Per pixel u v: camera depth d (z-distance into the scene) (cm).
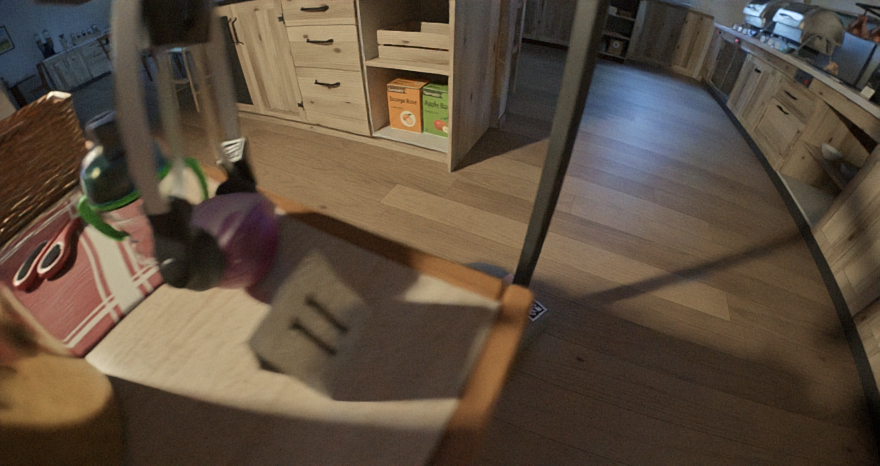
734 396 77.6
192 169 19.9
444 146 157.4
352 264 22.5
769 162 174.3
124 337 16.6
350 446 13.9
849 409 65.0
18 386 6.4
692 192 157.8
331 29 131.3
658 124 223.8
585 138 195.1
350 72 144.3
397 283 21.4
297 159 170.5
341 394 15.9
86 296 18.4
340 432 14.4
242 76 179.3
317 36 136.8
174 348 16.6
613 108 239.0
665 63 373.2
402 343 18.3
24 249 21.4
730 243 128.6
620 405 80.1
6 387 5.8
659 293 108.7
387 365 17.3
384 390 16.2
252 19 144.3
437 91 147.0
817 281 109.6
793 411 70.0
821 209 135.2
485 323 19.4
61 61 365.1
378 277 21.8
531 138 190.8
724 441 68.2
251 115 213.7
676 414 76.3
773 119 175.5
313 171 161.5
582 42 41.1
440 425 14.9
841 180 109.4
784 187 159.3
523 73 291.0
